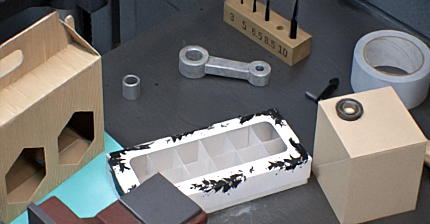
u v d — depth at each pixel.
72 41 1.331
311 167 1.396
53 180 1.337
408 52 1.528
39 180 1.354
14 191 1.339
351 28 1.618
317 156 1.364
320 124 1.336
